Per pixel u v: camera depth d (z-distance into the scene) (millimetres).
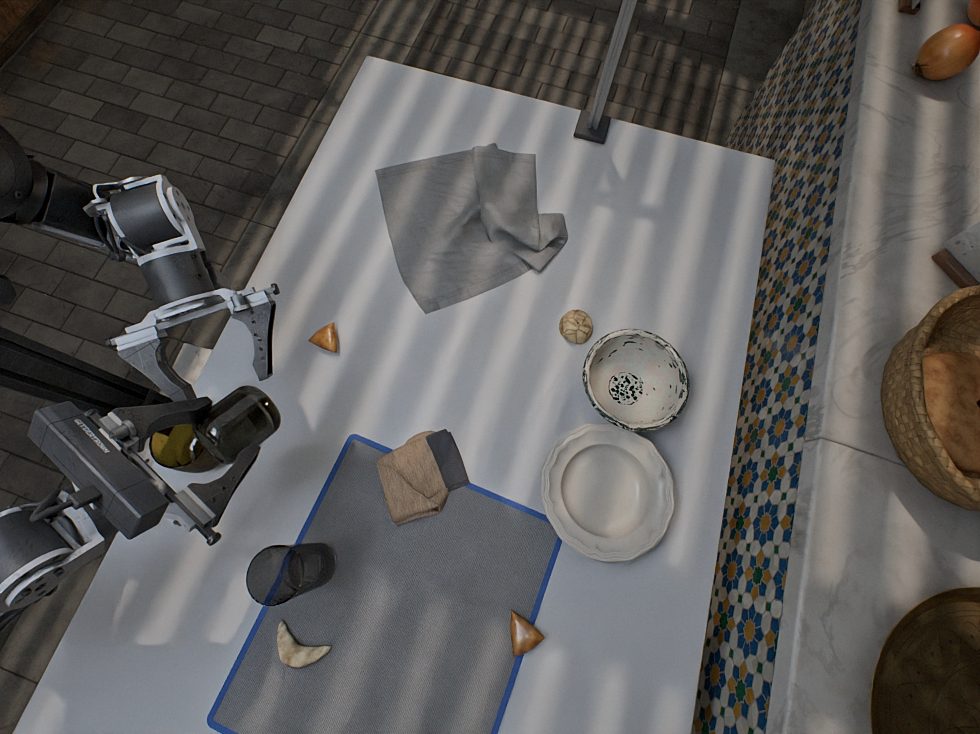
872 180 810
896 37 915
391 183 912
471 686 656
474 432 768
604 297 847
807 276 912
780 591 697
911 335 659
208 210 1840
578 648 676
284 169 1909
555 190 916
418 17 2181
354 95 980
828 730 563
